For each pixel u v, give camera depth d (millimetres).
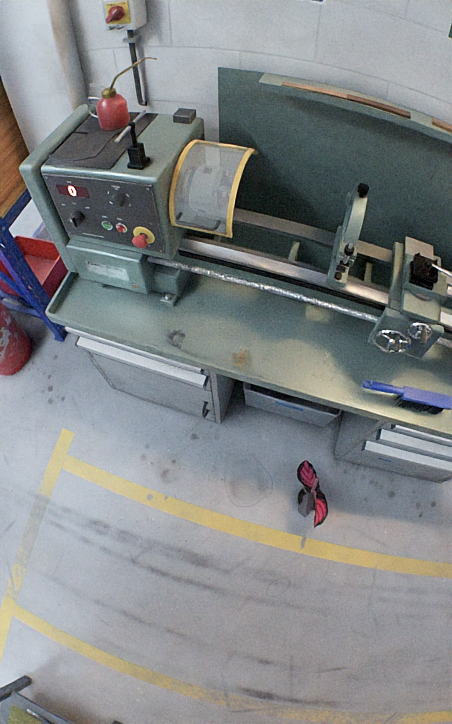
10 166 1251
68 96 969
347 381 1110
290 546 1575
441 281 878
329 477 1713
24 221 2436
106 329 1180
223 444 1783
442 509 1620
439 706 1119
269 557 1554
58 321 1176
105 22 729
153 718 1164
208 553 1561
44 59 837
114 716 1152
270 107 919
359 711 1168
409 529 1588
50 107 1018
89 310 1211
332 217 1213
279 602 1459
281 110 918
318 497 1516
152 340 1164
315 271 992
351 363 1135
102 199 866
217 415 1653
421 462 1329
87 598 1439
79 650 1311
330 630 1389
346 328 1187
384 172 985
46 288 1862
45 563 1498
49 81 917
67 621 1376
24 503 1621
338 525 1613
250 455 1761
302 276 999
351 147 952
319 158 1025
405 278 879
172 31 795
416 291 883
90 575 1491
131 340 1123
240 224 1089
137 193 818
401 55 684
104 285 1251
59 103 999
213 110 1024
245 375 1079
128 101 1052
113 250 1051
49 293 1905
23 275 1521
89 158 756
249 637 1384
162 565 1531
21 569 1470
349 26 664
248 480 1710
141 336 1170
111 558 1534
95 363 1556
